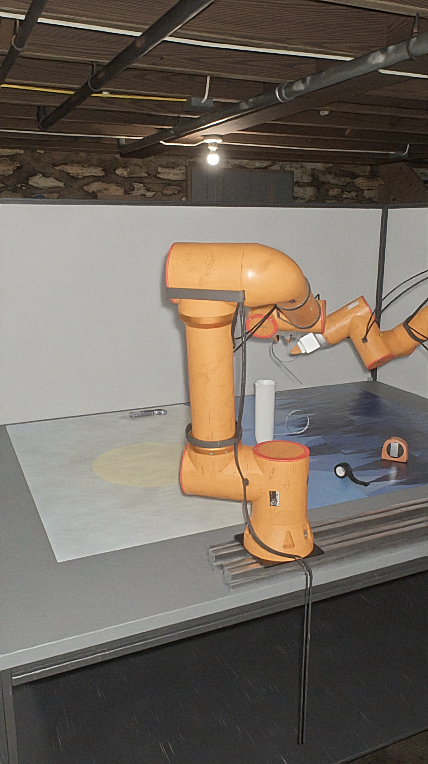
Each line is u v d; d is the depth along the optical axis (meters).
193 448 1.266
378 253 2.759
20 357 2.228
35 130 3.582
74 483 1.744
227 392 1.224
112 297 2.315
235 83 2.679
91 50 2.028
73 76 2.410
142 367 2.426
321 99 2.533
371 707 1.716
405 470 1.838
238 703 1.730
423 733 1.923
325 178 5.529
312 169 5.474
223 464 1.262
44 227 2.161
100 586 1.251
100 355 2.346
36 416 2.299
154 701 1.737
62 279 2.226
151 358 2.433
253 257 1.089
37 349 2.246
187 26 1.737
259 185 5.248
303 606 2.169
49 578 1.279
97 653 1.142
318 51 1.928
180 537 1.446
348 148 4.409
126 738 1.612
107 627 1.124
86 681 1.813
